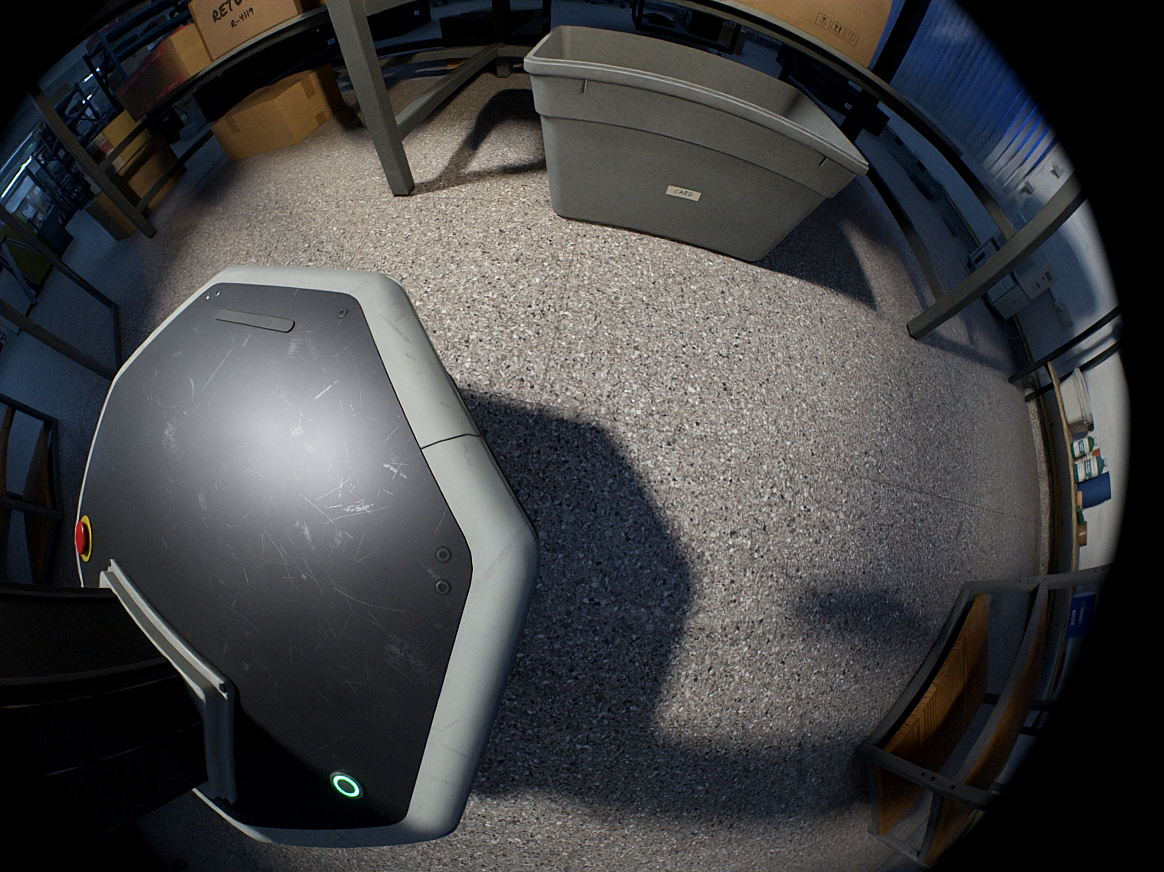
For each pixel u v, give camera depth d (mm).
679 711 318
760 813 230
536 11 974
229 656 125
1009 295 423
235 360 183
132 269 640
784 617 347
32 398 517
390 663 131
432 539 150
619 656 347
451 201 576
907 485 390
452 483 159
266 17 282
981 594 240
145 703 64
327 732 116
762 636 342
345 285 198
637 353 467
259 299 198
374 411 170
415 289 507
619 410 441
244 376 179
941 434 416
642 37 344
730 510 398
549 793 283
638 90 275
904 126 886
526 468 420
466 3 1983
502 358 466
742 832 218
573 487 412
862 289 526
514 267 516
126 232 707
